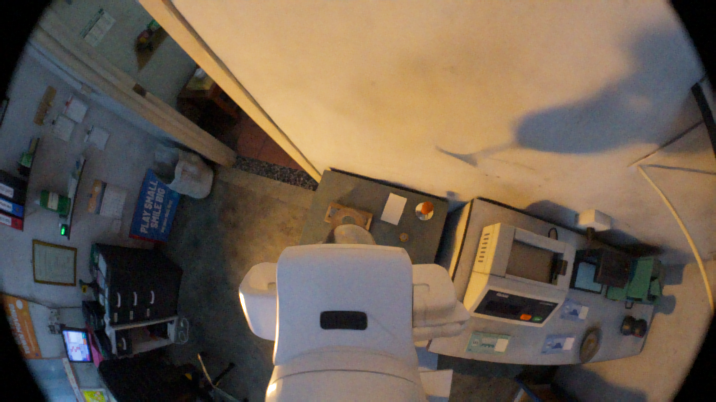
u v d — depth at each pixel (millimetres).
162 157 1358
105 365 403
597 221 354
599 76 117
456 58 209
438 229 716
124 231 1214
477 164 437
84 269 781
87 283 741
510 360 478
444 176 566
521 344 484
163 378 684
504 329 507
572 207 416
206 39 253
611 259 363
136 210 1306
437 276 202
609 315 418
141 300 1063
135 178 1259
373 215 742
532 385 875
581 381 613
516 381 985
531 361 460
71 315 544
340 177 800
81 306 683
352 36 224
